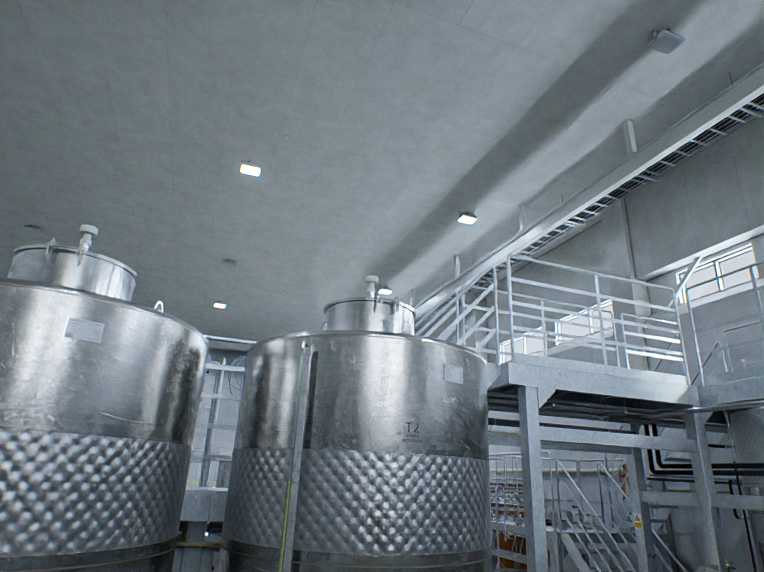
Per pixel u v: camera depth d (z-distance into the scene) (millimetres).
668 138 7695
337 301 3407
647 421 6002
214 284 16858
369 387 2653
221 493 3709
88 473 2167
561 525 7451
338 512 2444
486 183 10503
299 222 12466
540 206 11281
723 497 5020
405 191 10923
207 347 3057
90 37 7351
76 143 9785
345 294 17255
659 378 5440
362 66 7652
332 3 6655
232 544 2668
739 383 5123
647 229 10074
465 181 10465
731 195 8507
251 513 2620
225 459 3824
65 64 7867
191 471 17557
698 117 7250
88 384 2238
